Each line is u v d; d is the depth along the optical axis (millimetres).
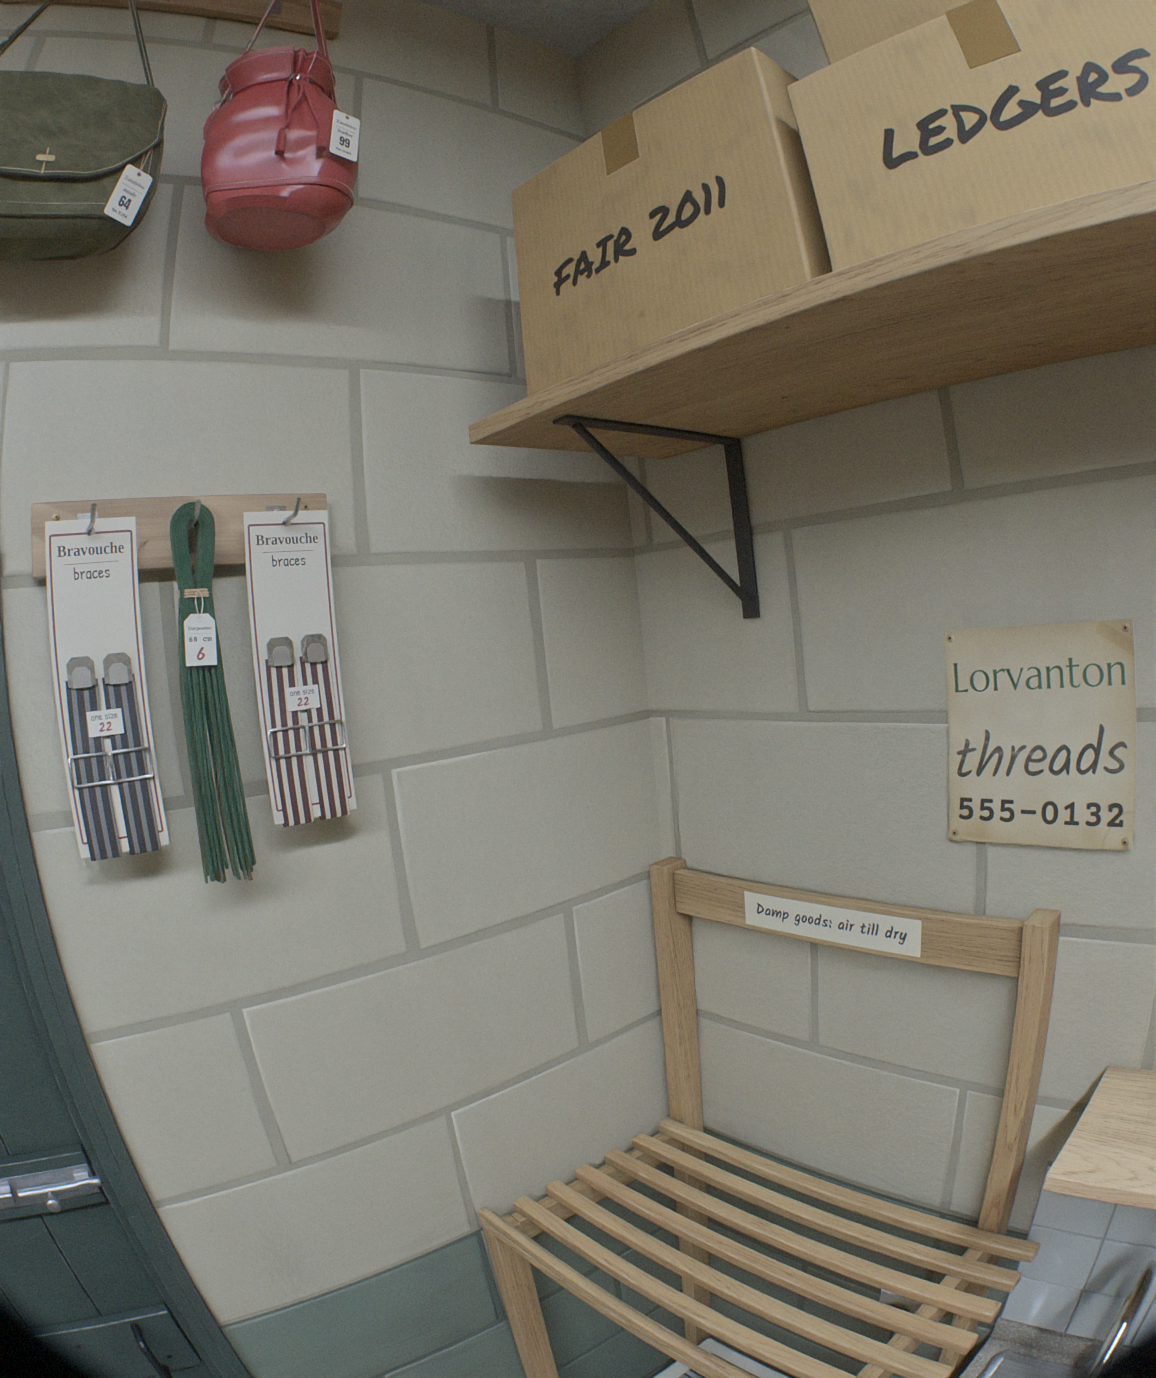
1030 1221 664
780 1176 879
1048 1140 664
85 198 523
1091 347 583
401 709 868
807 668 910
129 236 660
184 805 701
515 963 944
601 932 1036
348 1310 719
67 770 586
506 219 988
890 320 543
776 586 934
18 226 488
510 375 986
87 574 606
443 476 915
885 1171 836
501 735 953
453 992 882
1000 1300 672
